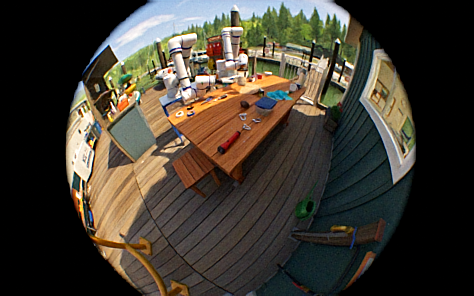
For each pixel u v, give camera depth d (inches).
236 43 38.08
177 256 25.09
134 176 47.20
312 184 46.62
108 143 67.76
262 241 32.51
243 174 51.46
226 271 23.48
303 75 43.68
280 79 57.10
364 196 14.23
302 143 63.33
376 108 16.16
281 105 34.92
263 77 56.29
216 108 33.28
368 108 21.88
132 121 41.82
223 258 27.65
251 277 21.37
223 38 32.18
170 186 46.27
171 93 42.17
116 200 33.57
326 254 12.55
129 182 44.03
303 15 1018.47
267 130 26.73
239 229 36.08
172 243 28.89
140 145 53.66
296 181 48.56
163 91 137.17
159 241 27.80
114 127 31.44
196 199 43.45
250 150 23.10
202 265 24.39
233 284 18.67
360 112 30.48
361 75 26.36
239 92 40.76
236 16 65.30
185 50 24.82
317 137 67.04
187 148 61.19
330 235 13.47
